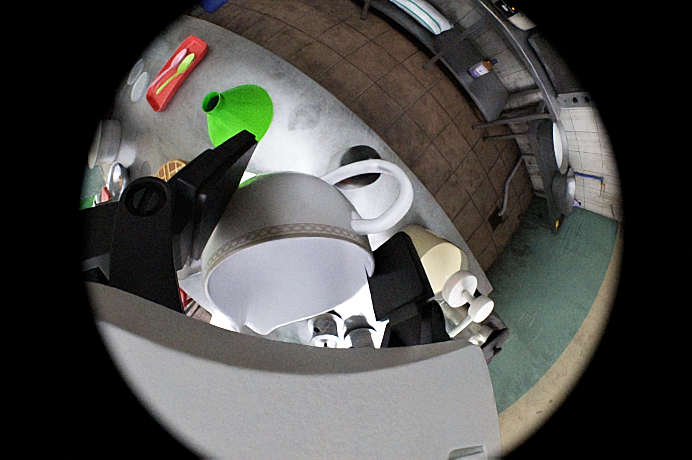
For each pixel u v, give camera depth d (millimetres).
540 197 1386
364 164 84
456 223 1374
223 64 211
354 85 974
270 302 115
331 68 914
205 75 209
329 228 62
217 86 227
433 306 70
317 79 929
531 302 983
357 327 437
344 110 288
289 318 111
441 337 56
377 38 855
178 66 172
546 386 391
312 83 264
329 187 79
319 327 370
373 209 351
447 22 583
